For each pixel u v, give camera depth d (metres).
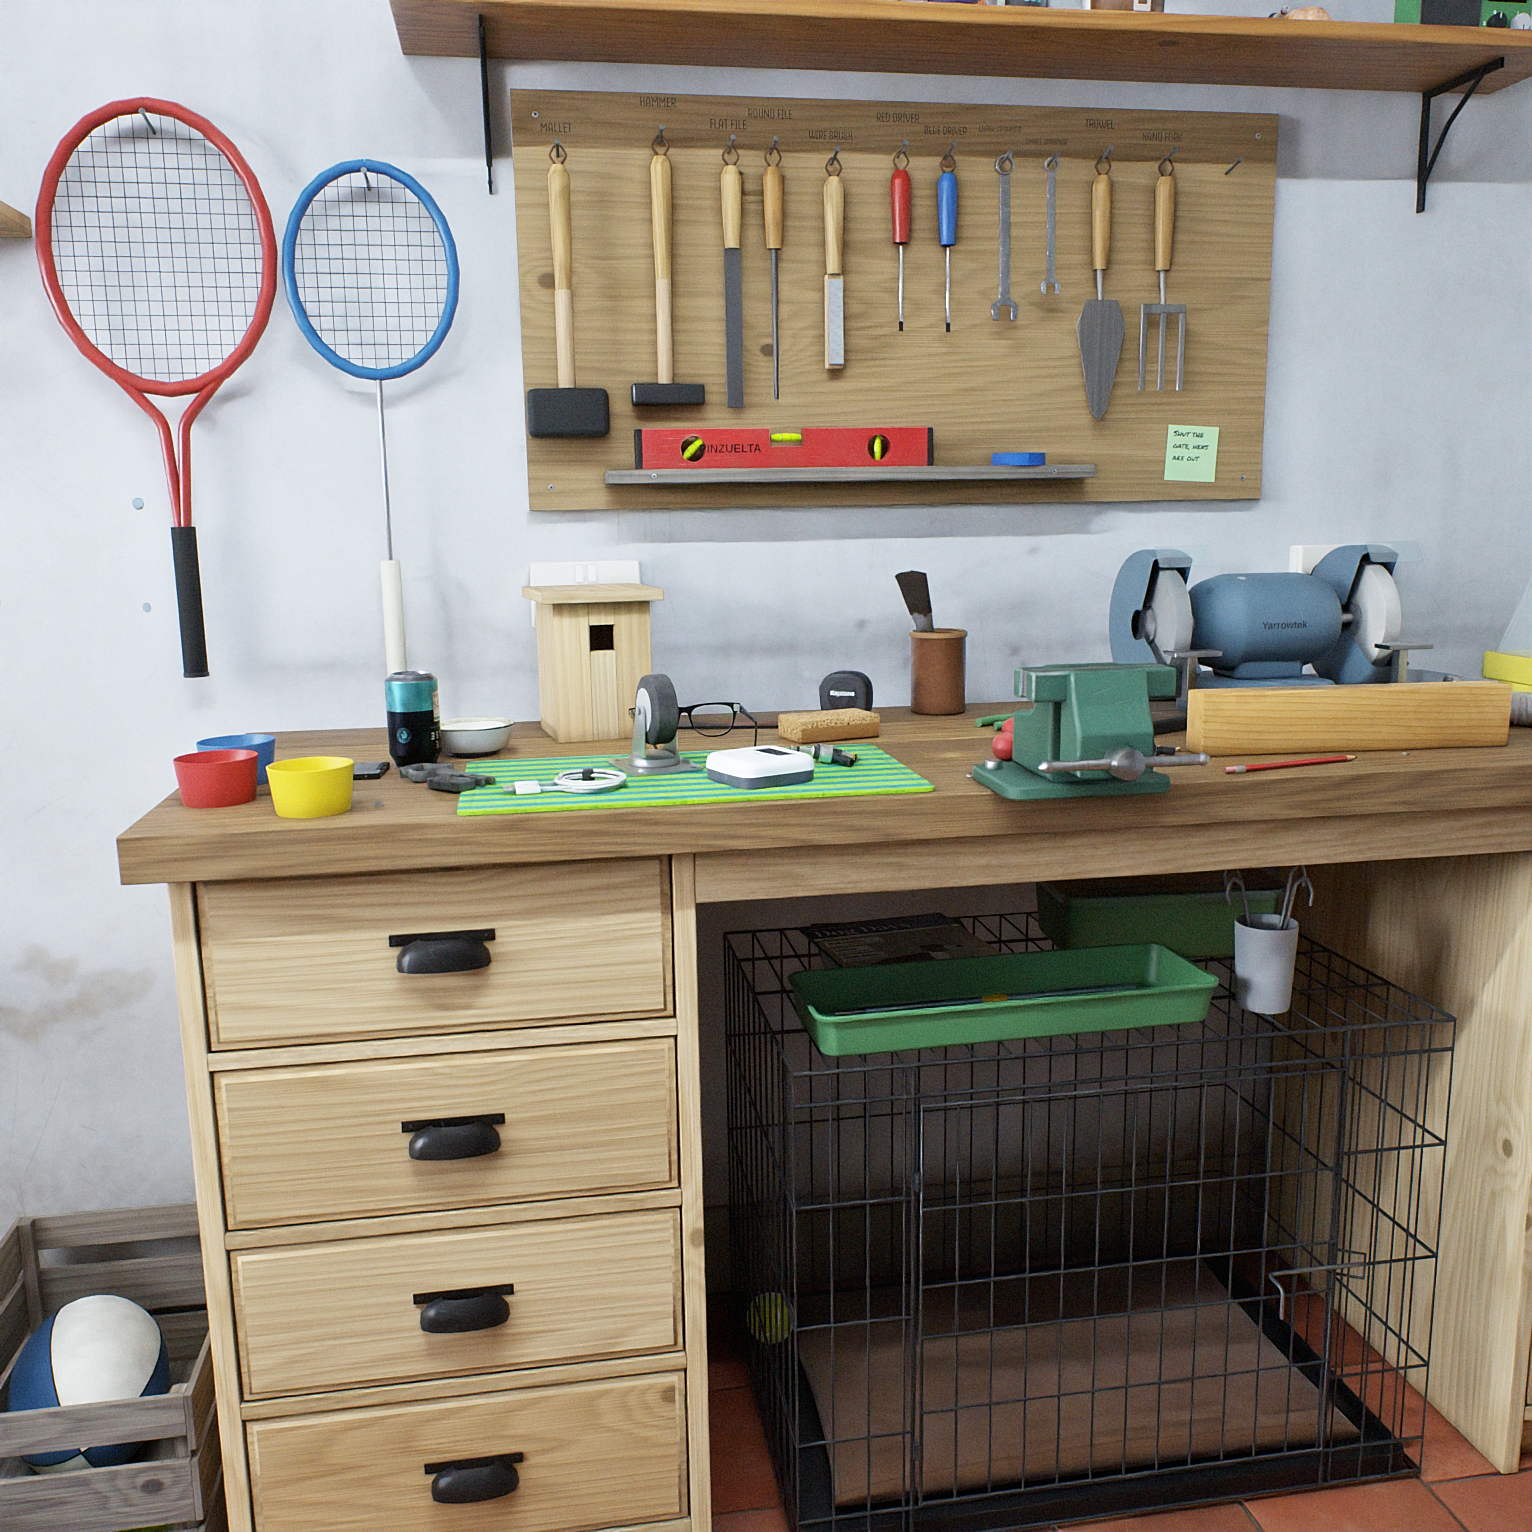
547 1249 1.413
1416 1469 1.667
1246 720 1.536
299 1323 1.382
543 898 1.348
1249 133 1.905
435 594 1.850
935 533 1.949
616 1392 1.454
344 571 1.823
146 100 1.649
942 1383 1.755
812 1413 1.797
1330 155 1.952
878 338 1.869
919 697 1.878
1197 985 1.534
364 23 1.715
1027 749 1.397
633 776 1.456
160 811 1.342
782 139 1.803
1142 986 1.673
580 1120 1.394
